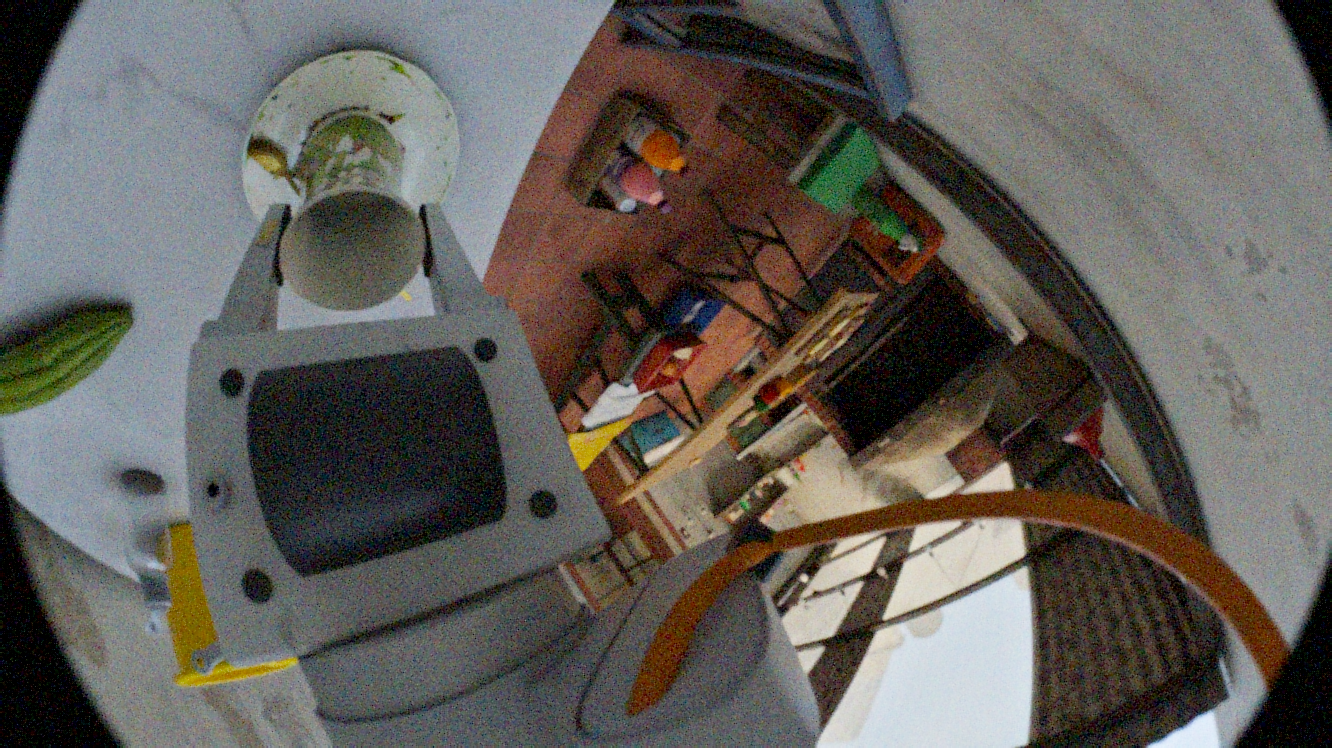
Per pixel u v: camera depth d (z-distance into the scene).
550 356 1.870
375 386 0.052
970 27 0.209
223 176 0.079
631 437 2.028
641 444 3.693
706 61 1.000
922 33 0.286
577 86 0.854
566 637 0.057
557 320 1.669
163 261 0.069
